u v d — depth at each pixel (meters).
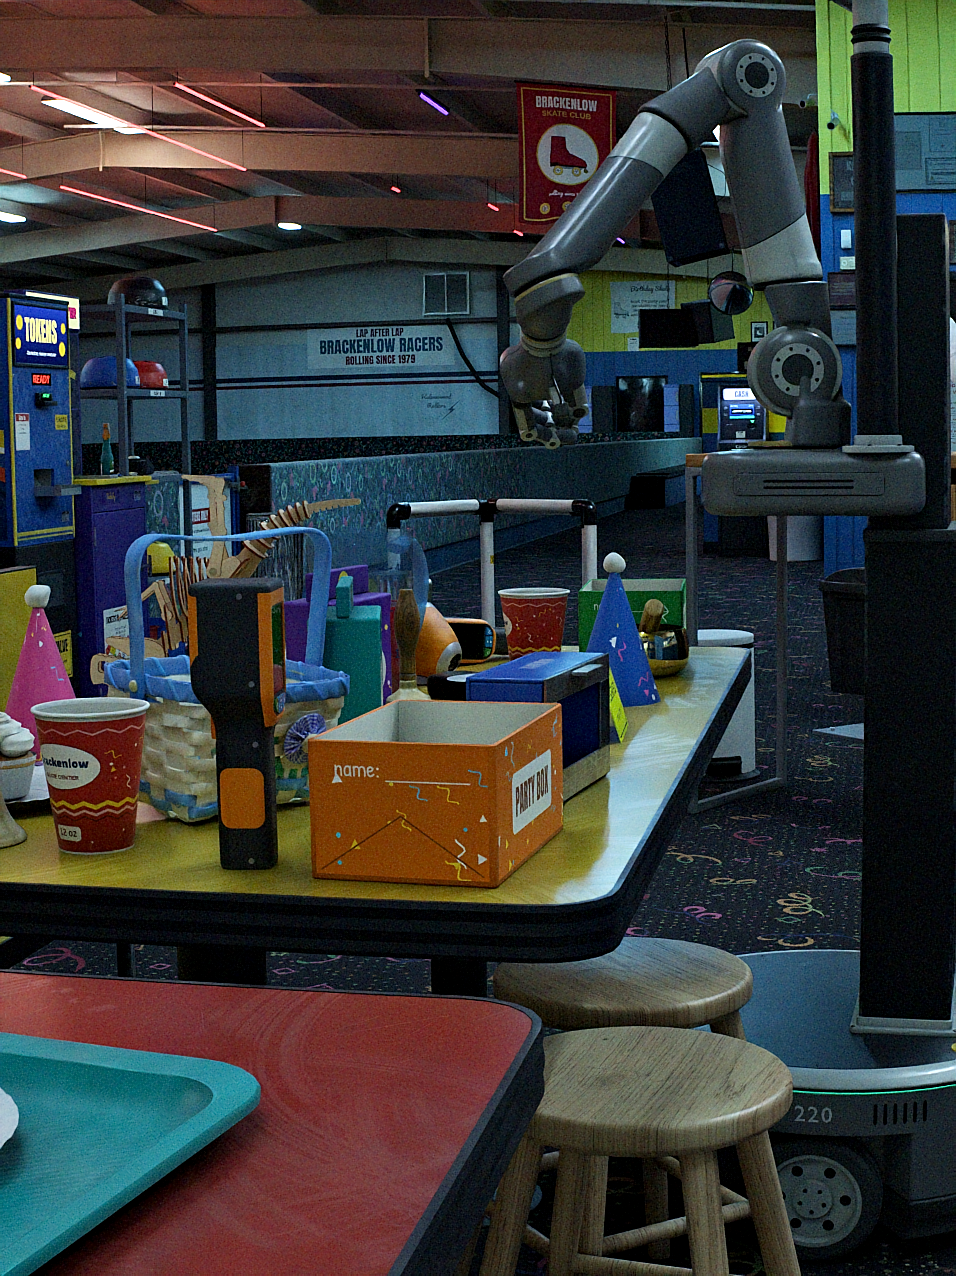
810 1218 2.305
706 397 15.792
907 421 2.342
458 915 1.242
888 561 2.352
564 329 2.384
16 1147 0.802
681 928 3.954
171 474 8.053
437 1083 0.894
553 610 2.348
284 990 1.051
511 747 1.312
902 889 2.391
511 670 1.572
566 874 1.320
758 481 2.311
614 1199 2.536
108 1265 0.690
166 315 7.866
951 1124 2.271
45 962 3.758
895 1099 2.252
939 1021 2.393
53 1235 0.671
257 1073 0.911
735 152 2.399
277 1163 0.794
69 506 6.351
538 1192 2.554
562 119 14.596
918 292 2.320
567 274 2.316
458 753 1.278
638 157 2.342
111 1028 0.983
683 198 13.876
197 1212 0.741
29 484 6.040
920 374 2.331
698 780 1.835
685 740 1.880
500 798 1.286
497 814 1.280
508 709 1.471
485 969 2.505
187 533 8.178
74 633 6.401
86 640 6.470
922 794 2.371
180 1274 0.683
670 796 1.591
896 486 2.267
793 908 4.093
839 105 12.131
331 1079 0.902
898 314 2.330
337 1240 0.714
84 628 6.466
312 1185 0.770
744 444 15.231
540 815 1.396
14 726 1.606
